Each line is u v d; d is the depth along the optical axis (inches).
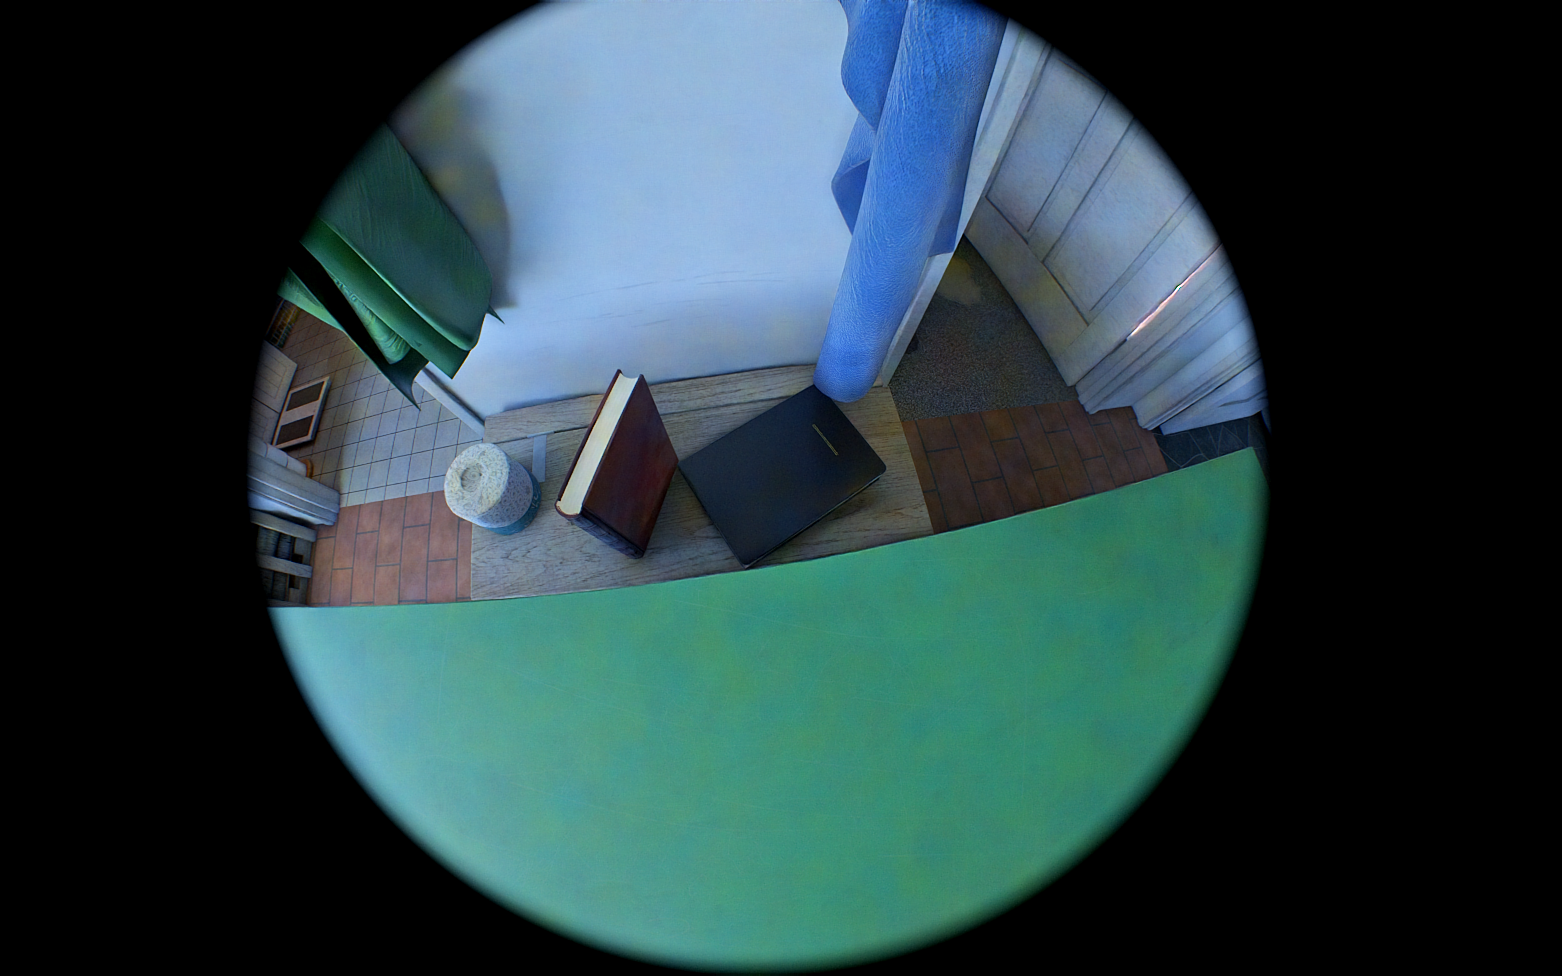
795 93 12.10
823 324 25.72
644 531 22.26
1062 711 10.45
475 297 14.24
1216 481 13.61
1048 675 10.94
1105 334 40.55
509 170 12.59
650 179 14.71
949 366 49.96
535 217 14.96
